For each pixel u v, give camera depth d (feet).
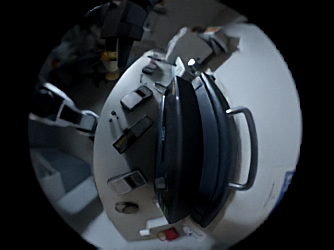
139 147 0.560
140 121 0.480
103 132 0.434
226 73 0.667
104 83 2.746
